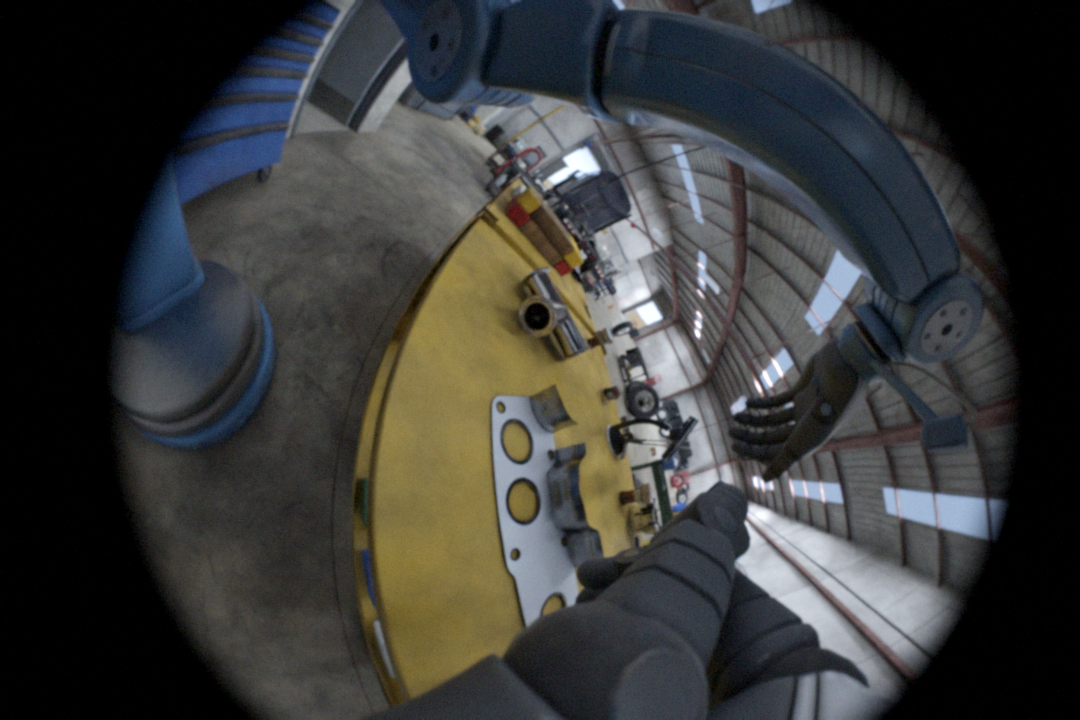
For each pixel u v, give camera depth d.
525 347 0.233
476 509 0.107
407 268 0.964
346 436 0.489
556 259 0.475
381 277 0.778
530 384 0.216
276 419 0.229
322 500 0.306
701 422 17.982
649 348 24.432
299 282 0.326
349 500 0.403
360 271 0.646
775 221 2.963
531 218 0.365
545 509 0.158
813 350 3.891
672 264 15.307
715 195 4.963
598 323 6.341
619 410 4.525
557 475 0.176
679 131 0.052
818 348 3.589
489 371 0.168
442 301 0.140
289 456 0.246
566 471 0.173
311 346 0.403
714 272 9.756
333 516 0.317
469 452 0.122
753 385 9.816
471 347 0.157
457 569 0.074
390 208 0.819
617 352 7.617
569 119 5.066
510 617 0.076
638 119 0.054
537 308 0.262
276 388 0.245
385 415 0.080
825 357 0.089
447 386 0.125
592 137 6.158
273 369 0.226
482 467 0.126
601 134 5.950
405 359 0.100
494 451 0.139
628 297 26.425
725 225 5.906
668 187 8.042
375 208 0.696
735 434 0.236
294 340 0.328
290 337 0.310
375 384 0.347
